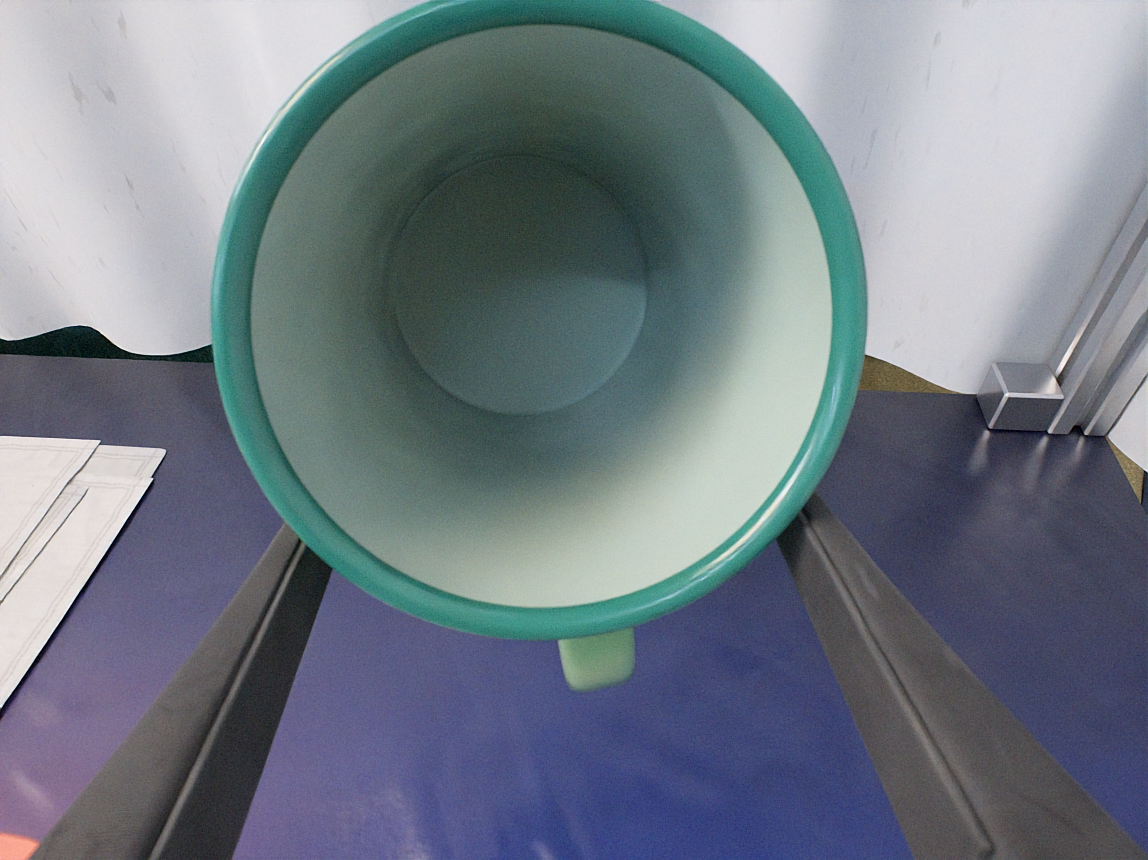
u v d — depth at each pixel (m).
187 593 0.360
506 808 0.289
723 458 0.134
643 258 0.207
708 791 0.291
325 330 0.137
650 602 0.115
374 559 0.110
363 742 0.308
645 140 0.142
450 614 0.112
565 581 0.123
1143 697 0.311
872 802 0.286
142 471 0.413
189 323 0.474
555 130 0.161
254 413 0.102
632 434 0.172
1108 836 0.070
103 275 0.443
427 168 0.168
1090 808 0.073
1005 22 0.321
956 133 0.358
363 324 0.166
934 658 0.091
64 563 0.371
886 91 0.352
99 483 0.407
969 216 0.377
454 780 0.297
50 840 0.074
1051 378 0.404
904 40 0.337
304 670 0.331
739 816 0.284
